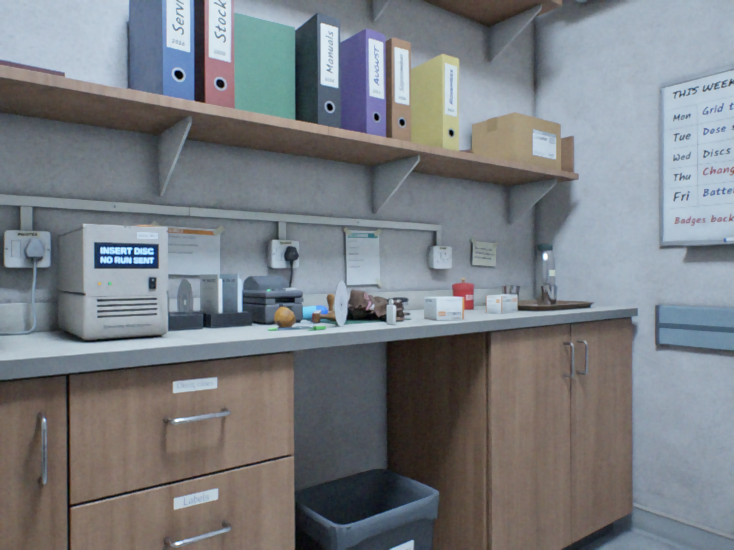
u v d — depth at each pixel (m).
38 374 0.939
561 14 2.491
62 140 1.410
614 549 2.089
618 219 2.289
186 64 1.330
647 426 2.201
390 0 2.068
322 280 1.887
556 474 1.882
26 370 0.929
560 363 1.896
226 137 1.577
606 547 2.104
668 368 2.137
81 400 0.997
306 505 1.638
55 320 1.386
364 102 1.666
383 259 2.049
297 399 1.828
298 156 1.829
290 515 1.258
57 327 1.389
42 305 1.369
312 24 1.580
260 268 1.746
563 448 1.907
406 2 2.116
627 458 2.170
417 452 1.925
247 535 1.194
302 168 1.838
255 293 1.539
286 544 1.252
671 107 2.112
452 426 1.793
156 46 1.324
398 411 2.003
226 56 1.390
